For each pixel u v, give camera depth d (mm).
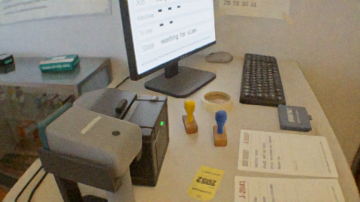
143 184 479
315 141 590
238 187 477
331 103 1209
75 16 1245
